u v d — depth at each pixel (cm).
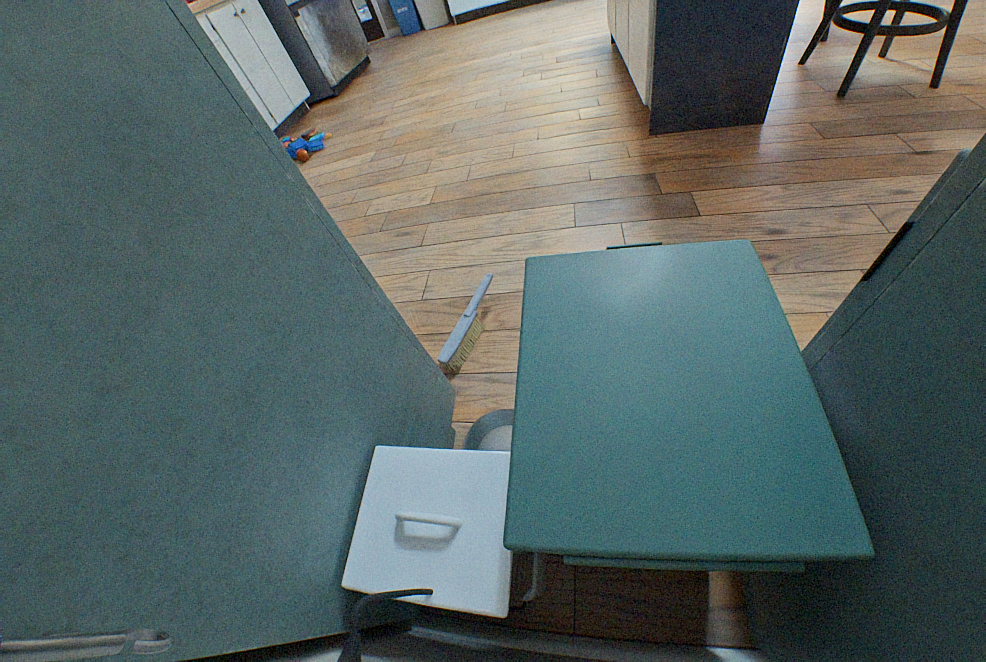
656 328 35.6
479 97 193.7
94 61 17.2
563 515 27.9
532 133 151.7
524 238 111.3
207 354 24.6
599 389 33.4
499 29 287.4
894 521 22.4
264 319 30.0
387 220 137.7
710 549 23.9
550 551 26.7
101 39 17.4
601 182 119.1
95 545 16.8
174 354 22.2
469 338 93.5
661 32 101.0
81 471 16.6
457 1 320.4
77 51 16.3
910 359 21.3
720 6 92.7
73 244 16.7
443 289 106.7
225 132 26.0
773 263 84.0
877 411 24.4
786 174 101.2
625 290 39.2
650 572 55.6
